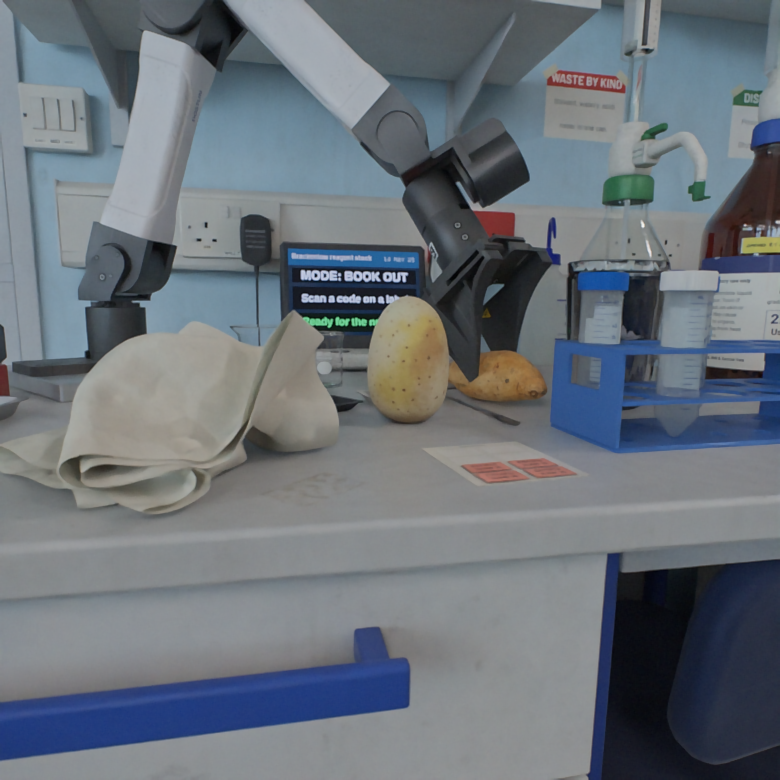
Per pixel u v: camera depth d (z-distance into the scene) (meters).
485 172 0.559
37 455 0.306
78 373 0.596
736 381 0.482
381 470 0.332
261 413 0.307
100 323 0.623
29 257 0.864
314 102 0.917
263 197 0.873
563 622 0.318
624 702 0.727
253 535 0.245
